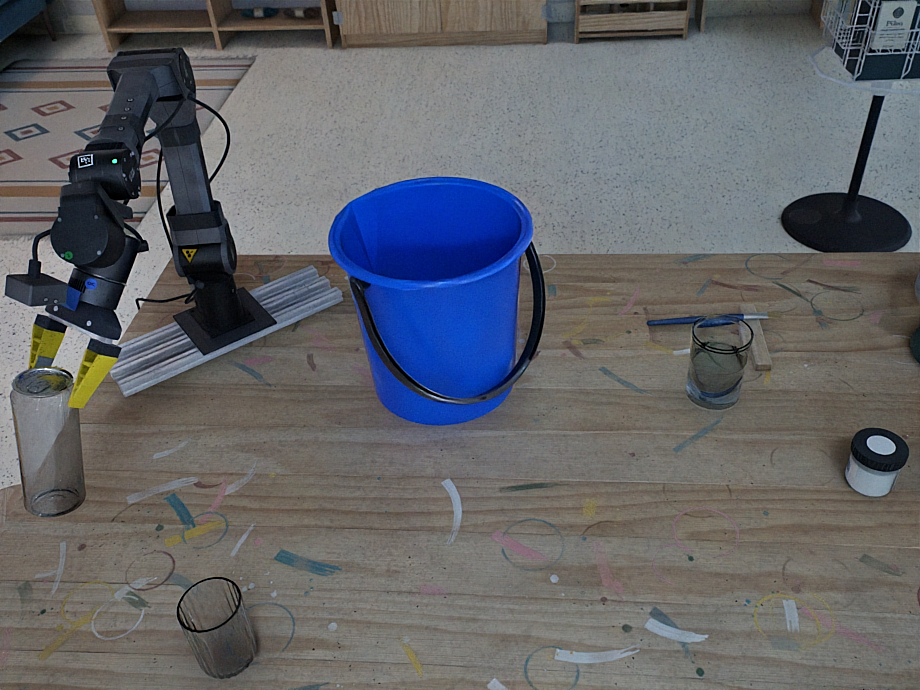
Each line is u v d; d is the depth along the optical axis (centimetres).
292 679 94.0
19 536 111.9
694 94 384.7
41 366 98.1
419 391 111.8
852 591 98.7
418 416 122.5
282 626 99.2
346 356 136.4
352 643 97.0
